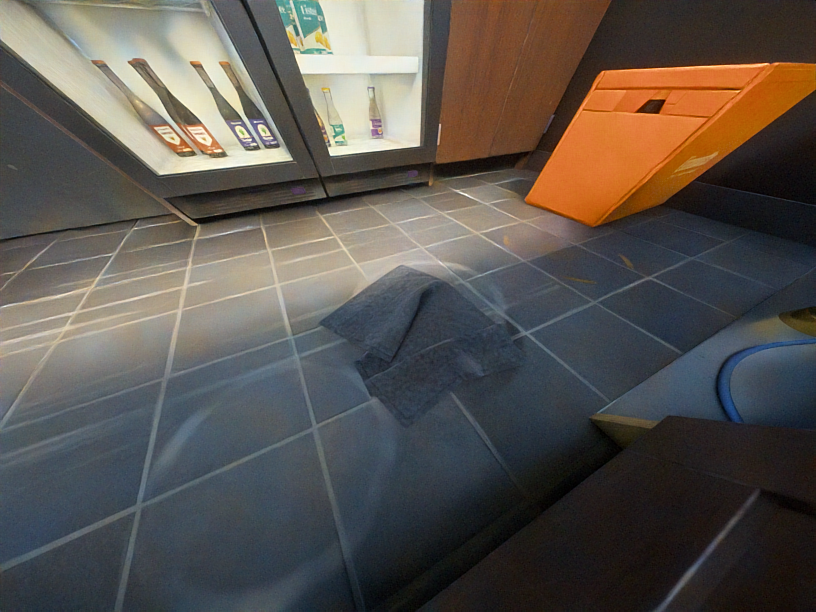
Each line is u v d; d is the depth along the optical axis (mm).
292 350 323
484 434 242
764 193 514
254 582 171
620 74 393
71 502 207
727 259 467
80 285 437
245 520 196
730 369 278
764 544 81
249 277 448
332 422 252
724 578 77
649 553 89
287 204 722
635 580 83
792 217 498
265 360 310
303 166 563
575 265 460
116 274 460
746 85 308
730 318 353
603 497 124
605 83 414
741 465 107
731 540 83
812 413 248
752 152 500
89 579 174
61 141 470
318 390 279
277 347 325
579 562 97
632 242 522
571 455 227
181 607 164
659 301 382
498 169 949
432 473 218
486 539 186
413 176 749
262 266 475
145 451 235
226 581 172
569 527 115
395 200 733
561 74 646
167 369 305
